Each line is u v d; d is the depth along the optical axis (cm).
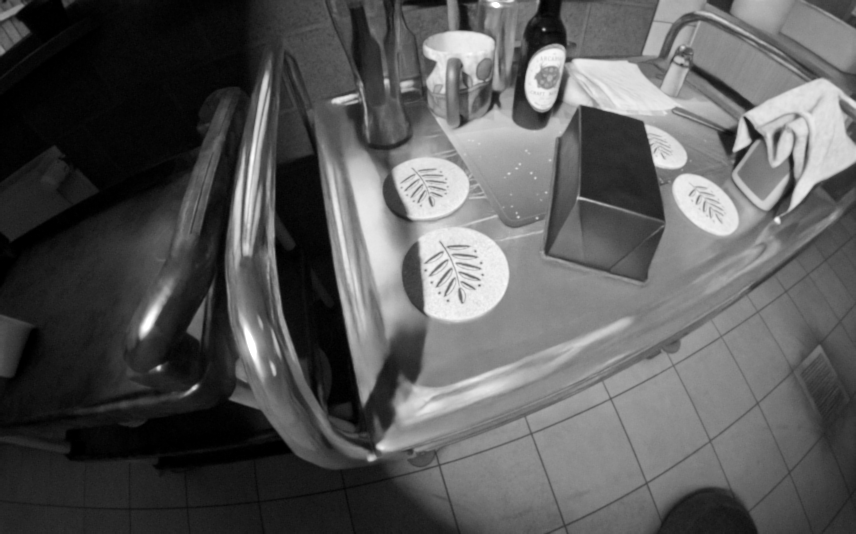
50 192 51.5
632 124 30.0
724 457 72.8
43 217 55.0
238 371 52.7
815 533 48.3
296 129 83.9
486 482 81.6
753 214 30.6
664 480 73.6
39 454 82.1
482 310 26.6
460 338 25.9
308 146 89.8
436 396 23.4
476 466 84.5
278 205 104.2
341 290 28.4
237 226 13.9
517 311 26.8
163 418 52.0
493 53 35.5
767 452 69.4
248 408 53.4
